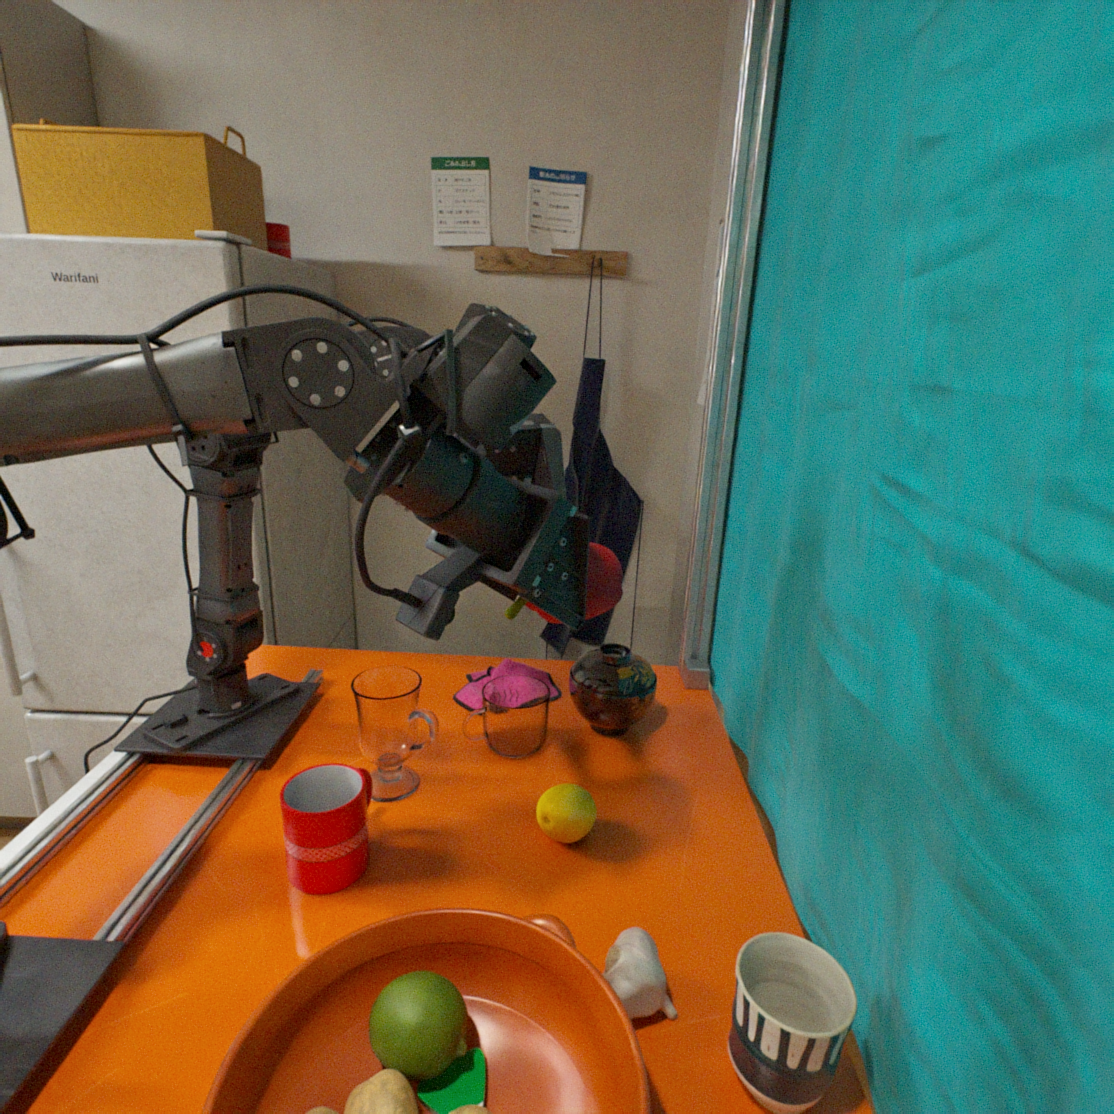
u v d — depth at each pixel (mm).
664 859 715
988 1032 379
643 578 2049
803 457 709
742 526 959
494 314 626
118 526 1336
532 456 630
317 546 1706
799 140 787
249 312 1277
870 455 549
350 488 418
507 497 462
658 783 839
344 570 1943
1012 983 362
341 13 1621
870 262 582
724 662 1027
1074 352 329
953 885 405
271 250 1619
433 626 456
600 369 1766
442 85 1664
